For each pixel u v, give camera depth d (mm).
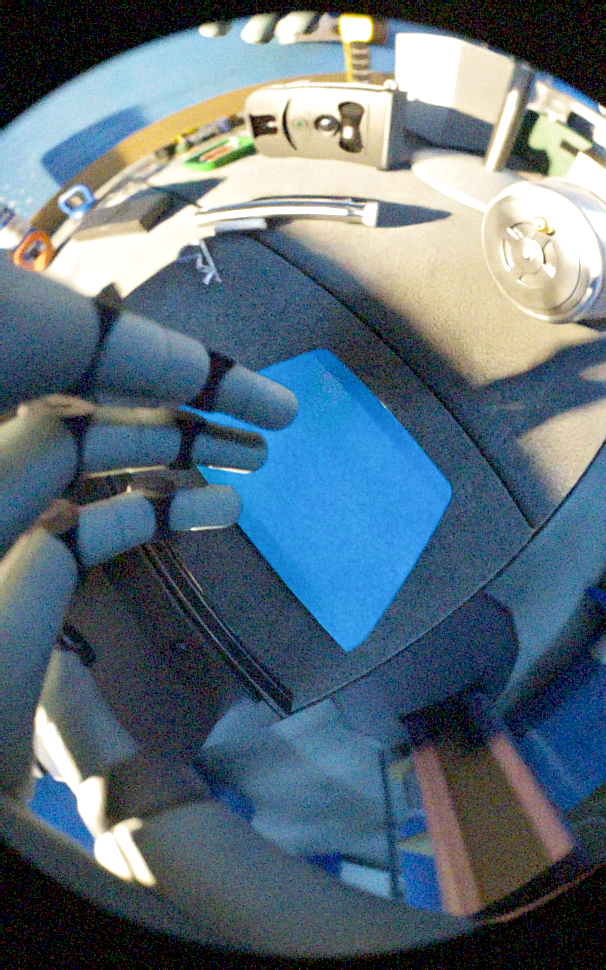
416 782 621
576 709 544
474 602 613
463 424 119
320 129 95
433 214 122
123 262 147
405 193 125
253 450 79
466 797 263
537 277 77
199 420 68
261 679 109
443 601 113
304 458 120
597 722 407
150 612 105
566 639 781
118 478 119
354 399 119
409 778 659
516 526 111
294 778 869
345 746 860
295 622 120
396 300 122
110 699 65
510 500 112
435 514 113
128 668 84
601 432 106
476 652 602
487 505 113
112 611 98
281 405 68
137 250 146
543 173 110
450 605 113
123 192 167
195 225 141
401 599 115
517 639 592
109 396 137
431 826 229
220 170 147
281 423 71
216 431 72
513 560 120
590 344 107
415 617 114
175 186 152
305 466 120
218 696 99
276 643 120
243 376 60
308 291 127
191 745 76
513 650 588
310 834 823
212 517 75
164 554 117
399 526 115
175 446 62
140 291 141
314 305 126
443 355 118
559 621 794
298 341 126
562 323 84
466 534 114
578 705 552
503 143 62
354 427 119
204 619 109
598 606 767
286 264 130
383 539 115
